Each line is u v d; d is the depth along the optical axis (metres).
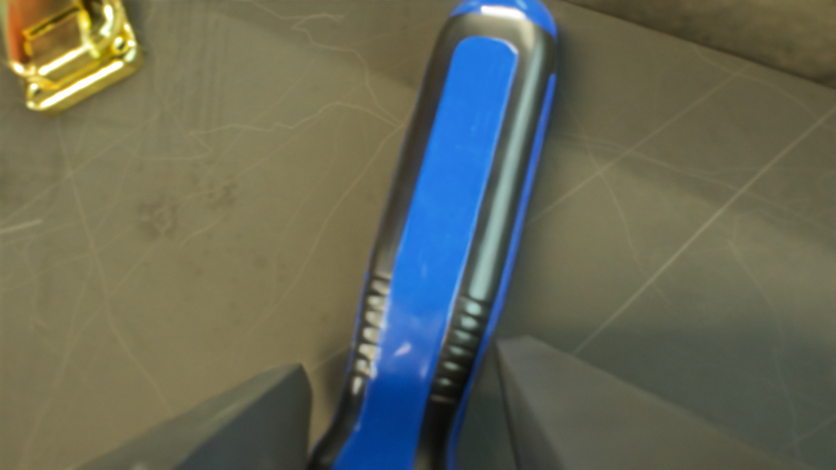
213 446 0.075
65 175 0.166
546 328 0.132
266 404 0.097
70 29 0.164
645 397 0.067
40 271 0.158
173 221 0.156
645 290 0.131
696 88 0.142
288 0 0.170
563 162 0.142
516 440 0.099
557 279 0.135
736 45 0.141
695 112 0.141
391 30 0.161
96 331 0.151
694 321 0.127
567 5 0.154
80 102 0.172
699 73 0.143
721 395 0.122
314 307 0.143
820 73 0.136
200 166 0.159
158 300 0.150
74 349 0.150
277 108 0.160
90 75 0.167
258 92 0.163
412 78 0.156
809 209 0.130
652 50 0.147
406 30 0.160
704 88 0.142
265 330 0.143
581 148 0.143
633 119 0.143
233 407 0.089
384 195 0.148
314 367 0.139
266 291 0.146
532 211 0.140
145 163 0.162
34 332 0.153
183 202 0.157
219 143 0.160
